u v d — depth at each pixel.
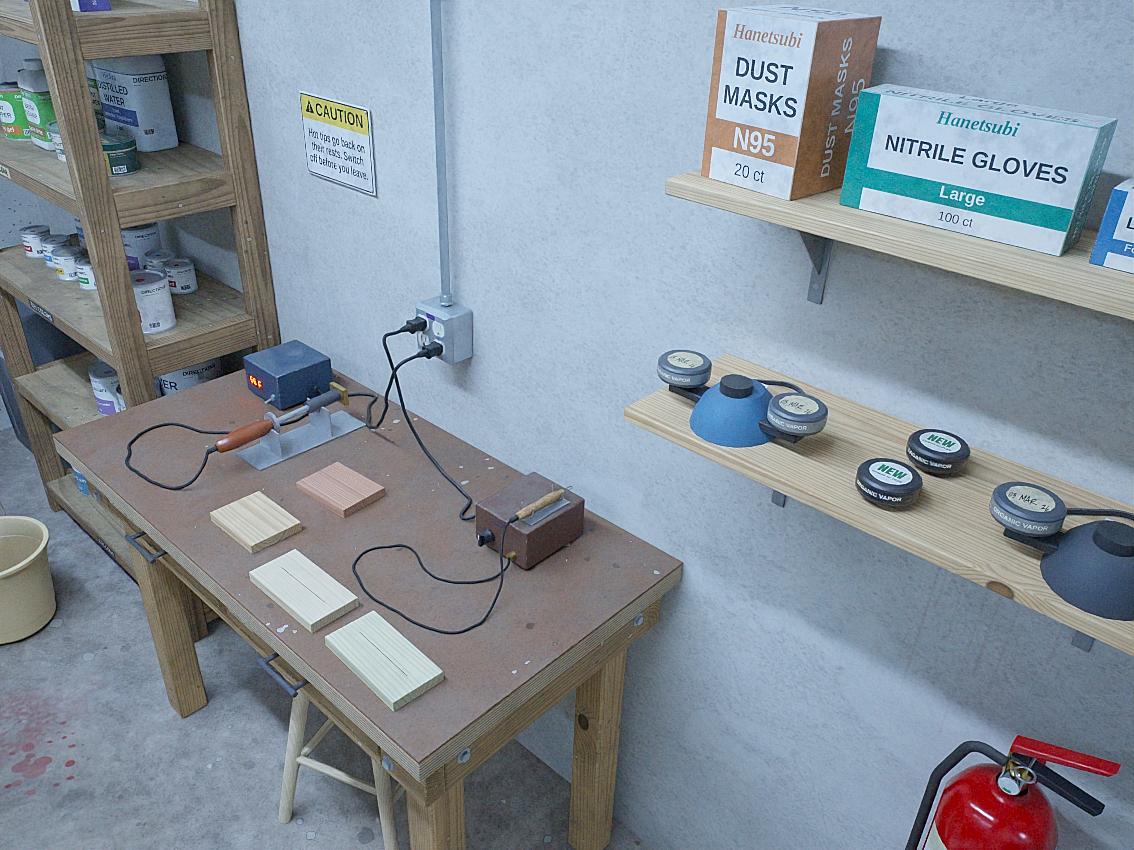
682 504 1.568
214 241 2.417
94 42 1.781
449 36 1.555
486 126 1.570
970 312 1.113
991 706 1.289
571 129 1.443
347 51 1.757
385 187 1.826
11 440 3.369
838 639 1.437
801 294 1.265
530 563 1.567
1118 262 0.871
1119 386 1.028
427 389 1.977
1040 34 0.960
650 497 1.617
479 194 1.643
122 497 1.721
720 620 1.605
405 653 1.368
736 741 1.690
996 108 0.908
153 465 1.819
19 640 2.488
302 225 2.090
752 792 1.710
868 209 1.015
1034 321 1.066
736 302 1.344
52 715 2.269
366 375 2.130
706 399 1.171
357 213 1.924
